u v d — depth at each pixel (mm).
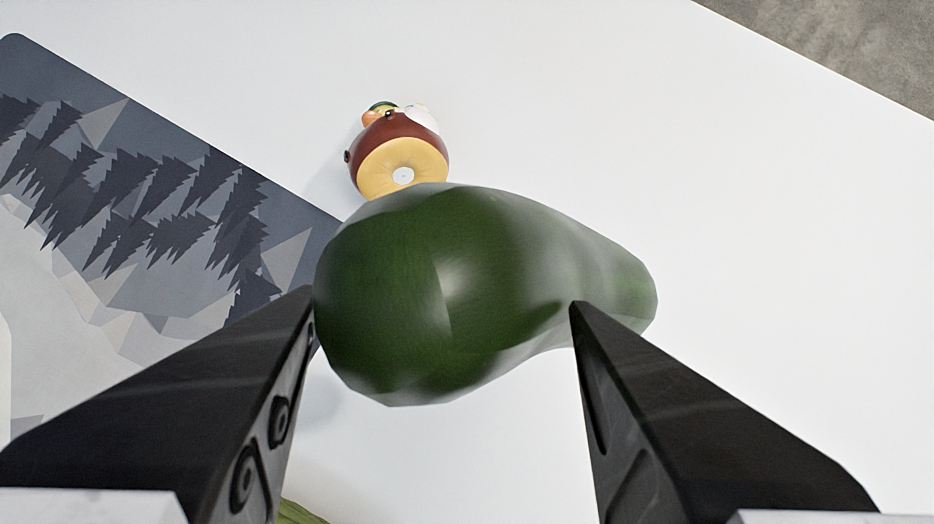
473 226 87
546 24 435
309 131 412
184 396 70
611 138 414
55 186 399
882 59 1221
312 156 408
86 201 397
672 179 408
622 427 81
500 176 406
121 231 392
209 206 397
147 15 432
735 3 1248
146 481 56
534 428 367
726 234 399
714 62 430
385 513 354
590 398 99
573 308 112
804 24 1238
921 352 382
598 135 415
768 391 374
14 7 432
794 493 64
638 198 404
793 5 1249
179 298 382
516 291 89
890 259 396
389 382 83
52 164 402
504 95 421
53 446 59
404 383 82
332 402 369
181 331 377
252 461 66
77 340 375
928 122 421
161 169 403
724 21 438
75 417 64
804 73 429
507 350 89
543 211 124
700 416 77
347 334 84
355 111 416
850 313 387
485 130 414
